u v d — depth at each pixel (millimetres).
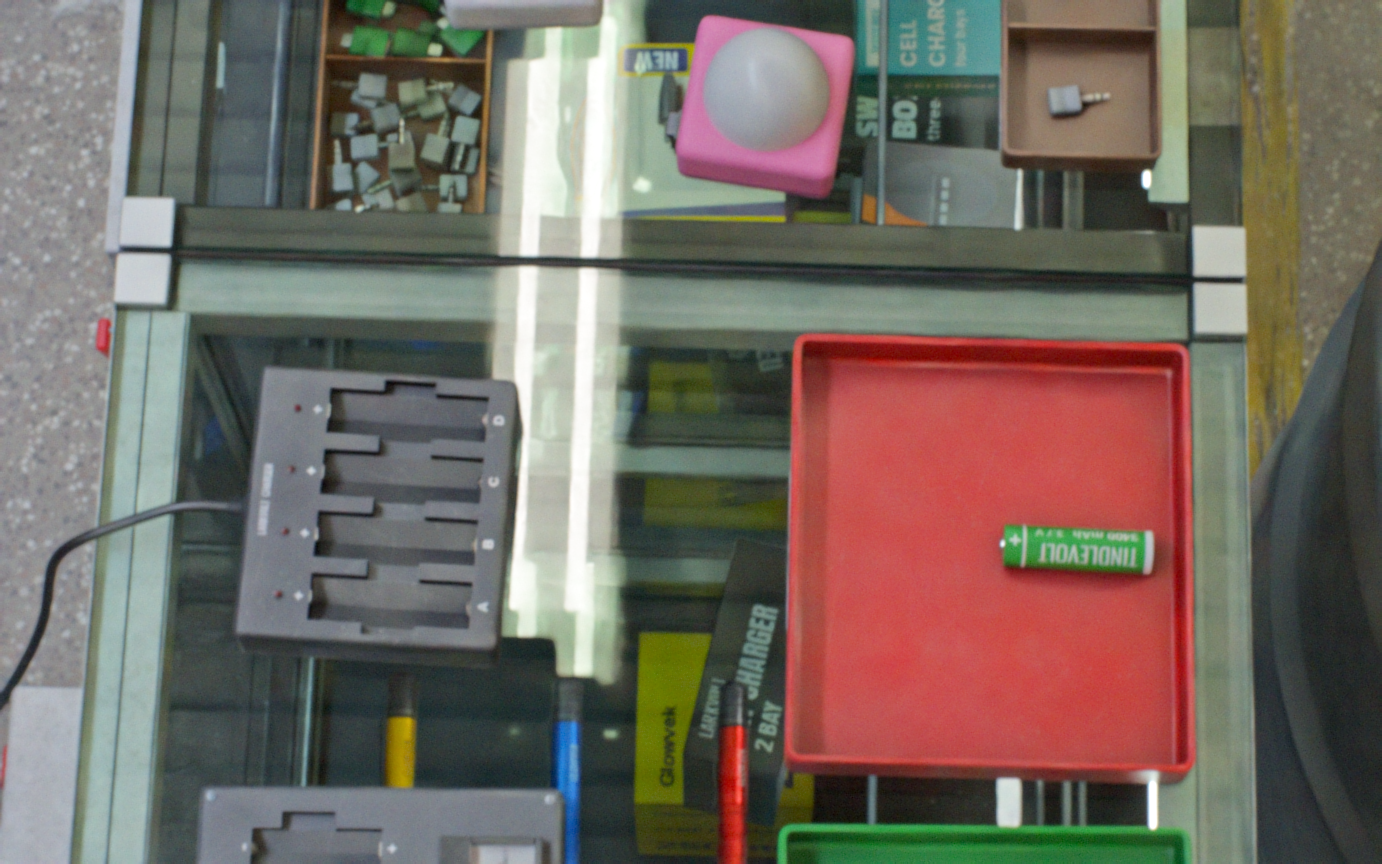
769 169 1567
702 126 1569
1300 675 1926
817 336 1546
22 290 2588
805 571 1538
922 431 1558
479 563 1509
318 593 1516
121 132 1619
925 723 1518
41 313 2583
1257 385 2571
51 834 1514
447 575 1507
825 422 1559
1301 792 2014
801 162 1564
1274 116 2635
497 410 1530
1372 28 2658
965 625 1531
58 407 2561
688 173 1585
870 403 1562
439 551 1523
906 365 1567
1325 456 1904
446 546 1524
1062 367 1567
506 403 1531
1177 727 1517
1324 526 1874
